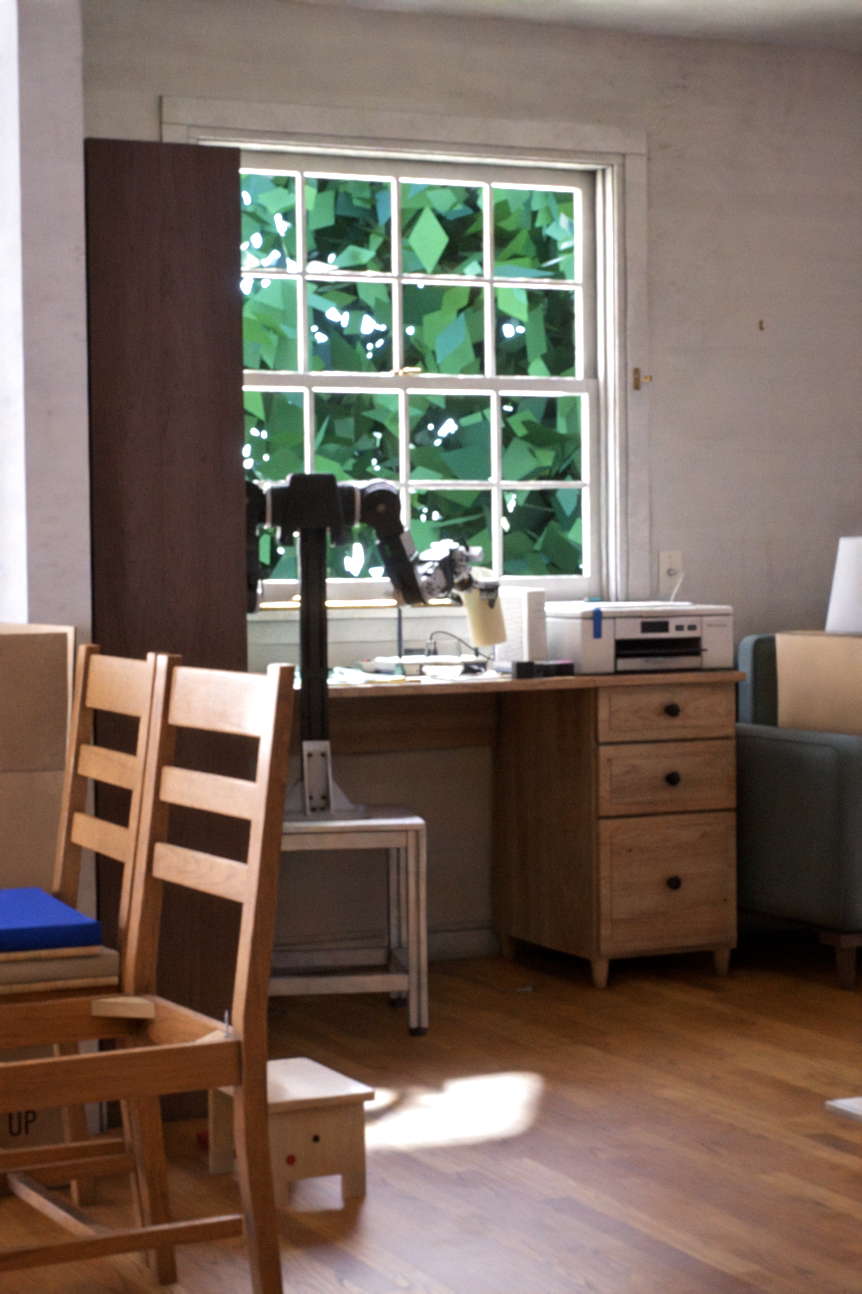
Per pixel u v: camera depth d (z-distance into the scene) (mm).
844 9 6409
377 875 6424
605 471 6709
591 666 6039
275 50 6235
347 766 6379
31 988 3653
